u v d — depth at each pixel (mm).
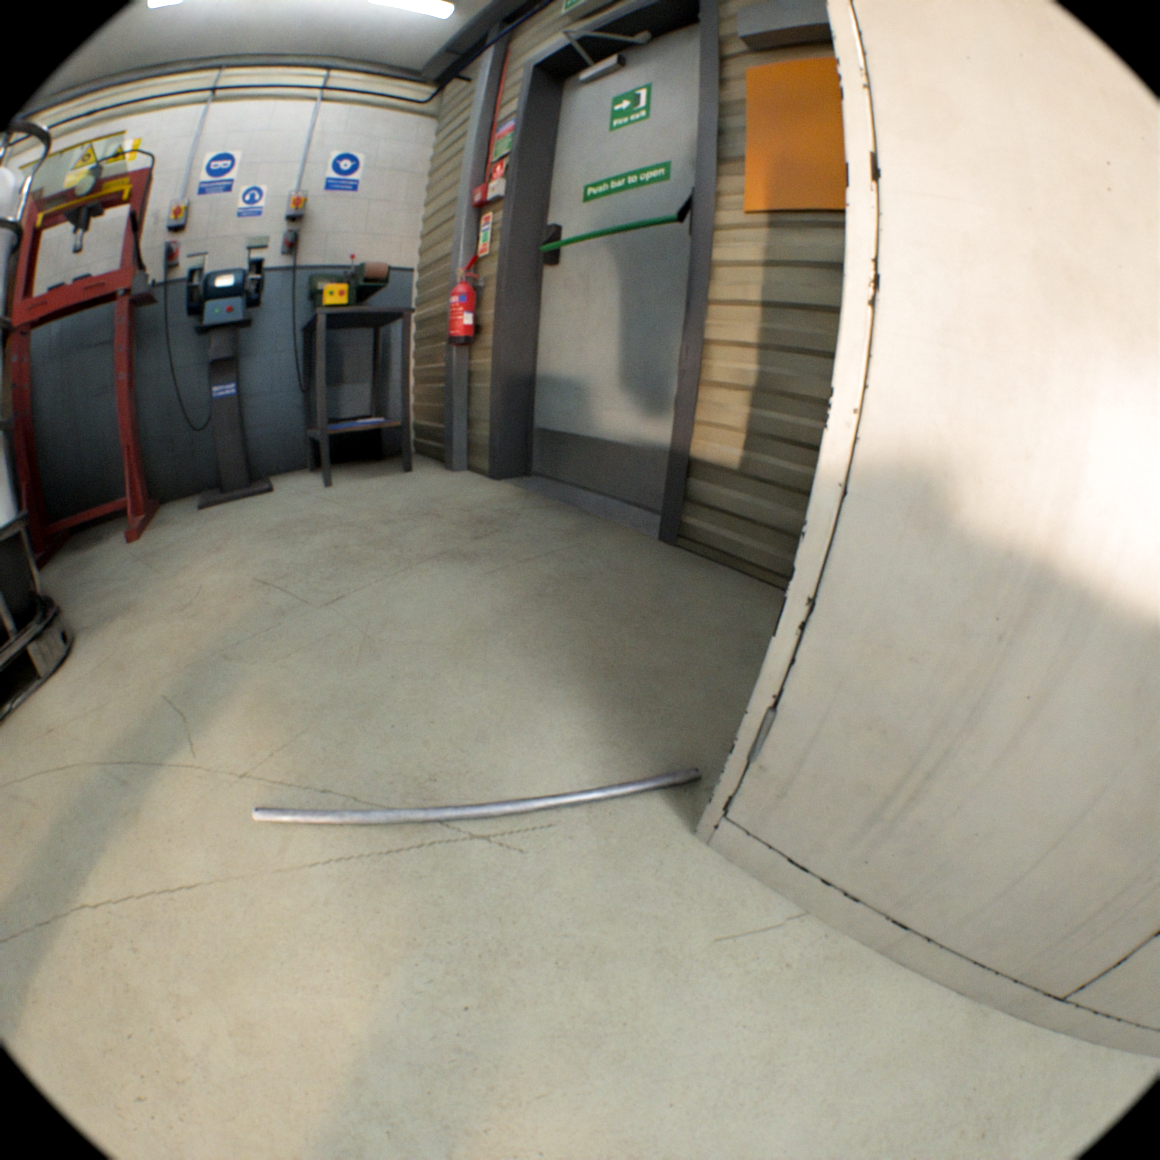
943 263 135
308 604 770
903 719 230
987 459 159
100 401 958
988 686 182
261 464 1776
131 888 195
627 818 435
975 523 173
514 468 1812
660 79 763
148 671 494
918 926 227
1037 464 137
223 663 564
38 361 564
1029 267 98
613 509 1484
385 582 884
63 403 783
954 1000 180
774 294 791
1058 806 142
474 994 244
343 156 1228
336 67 790
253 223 1139
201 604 712
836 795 278
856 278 176
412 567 962
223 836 309
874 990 224
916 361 171
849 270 176
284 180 1107
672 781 471
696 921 322
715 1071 184
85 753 300
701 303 908
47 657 363
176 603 698
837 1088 143
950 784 207
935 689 210
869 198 145
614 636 771
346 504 1394
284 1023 165
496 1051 198
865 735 253
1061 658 143
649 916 328
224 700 492
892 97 92
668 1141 127
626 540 1223
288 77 677
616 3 526
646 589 951
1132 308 56
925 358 167
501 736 533
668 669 693
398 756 477
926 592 205
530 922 316
